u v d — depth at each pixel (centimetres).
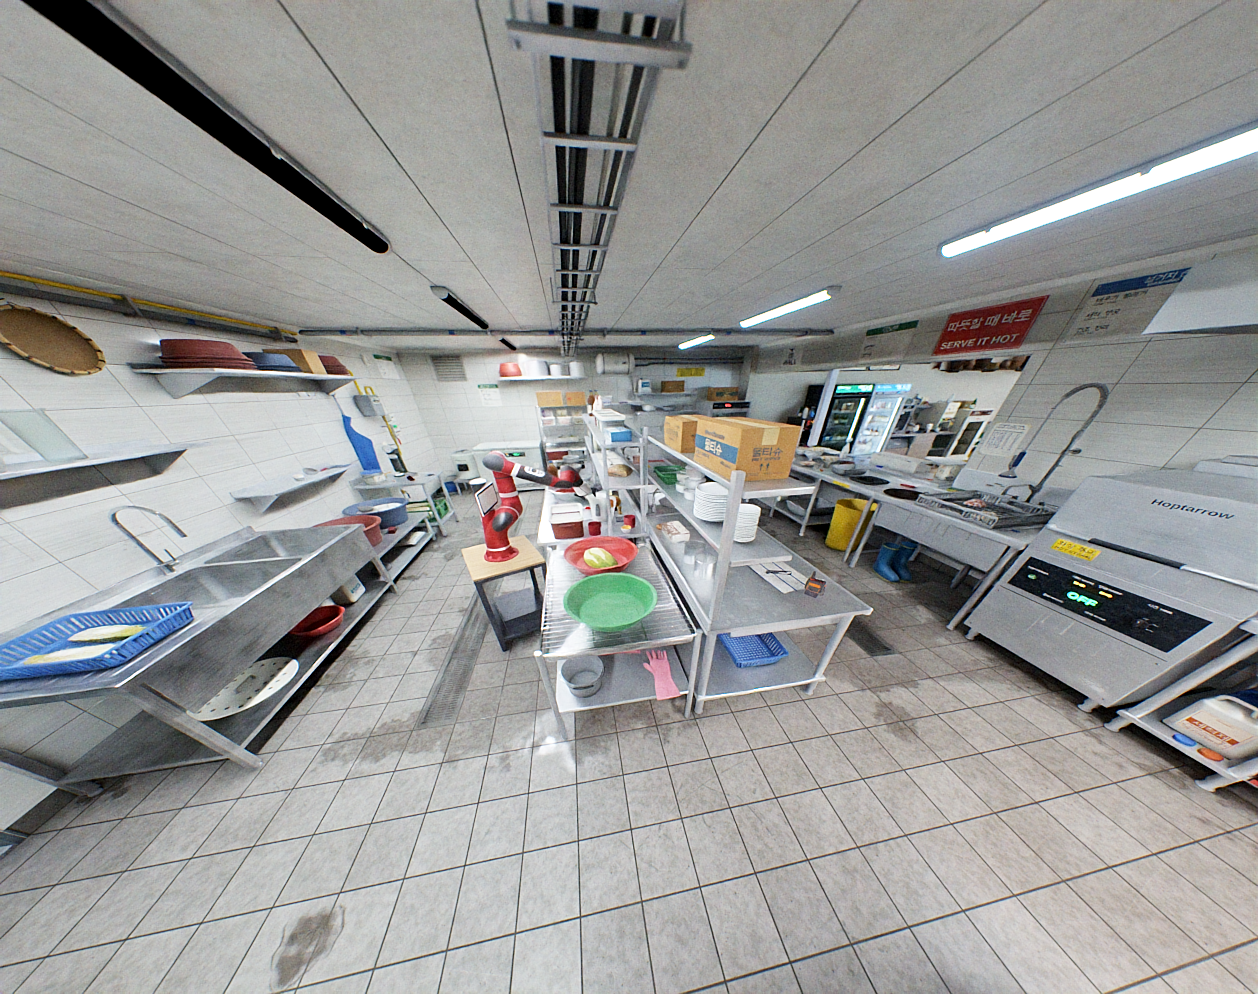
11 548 133.1
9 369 138.4
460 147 81.0
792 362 444.4
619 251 145.2
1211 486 134.7
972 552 204.5
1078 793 134.1
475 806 134.3
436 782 142.9
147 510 156.4
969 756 148.1
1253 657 149.8
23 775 125.9
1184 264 161.0
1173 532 132.3
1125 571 145.5
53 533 144.1
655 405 568.1
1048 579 170.4
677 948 99.4
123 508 154.1
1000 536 187.3
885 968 95.2
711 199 106.2
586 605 149.9
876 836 122.8
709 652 140.2
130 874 117.4
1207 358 158.5
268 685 171.6
